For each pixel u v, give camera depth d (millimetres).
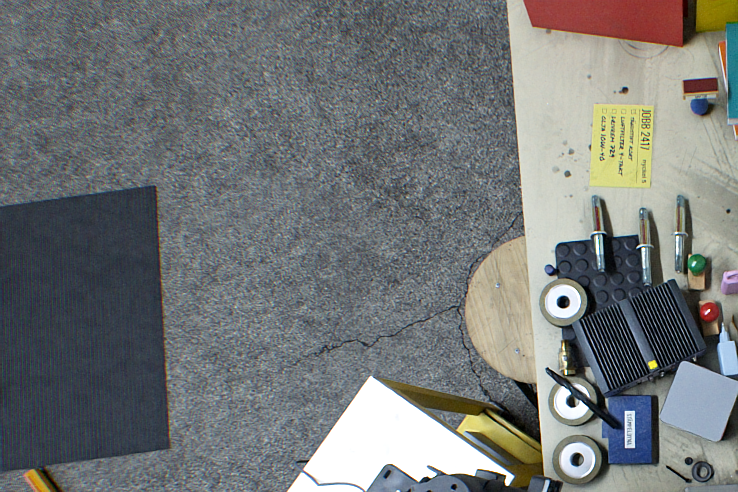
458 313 1807
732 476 1005
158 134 1878
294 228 1841
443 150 1857
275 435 1781
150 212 1849
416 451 1027
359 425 1033
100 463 1782
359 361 1798
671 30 1039
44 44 1913
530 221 1053
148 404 1792
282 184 1855
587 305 1017
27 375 1808
